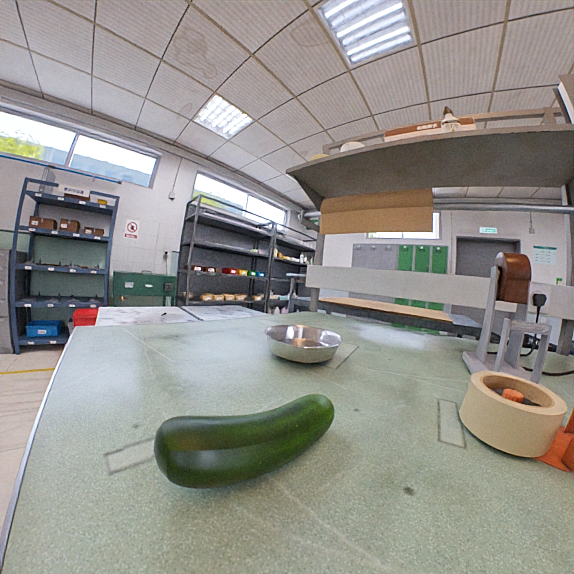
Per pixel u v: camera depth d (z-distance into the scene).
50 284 1.309
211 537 0.052
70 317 1.502
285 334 0.420
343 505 0.078
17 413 0.445
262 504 0.078
